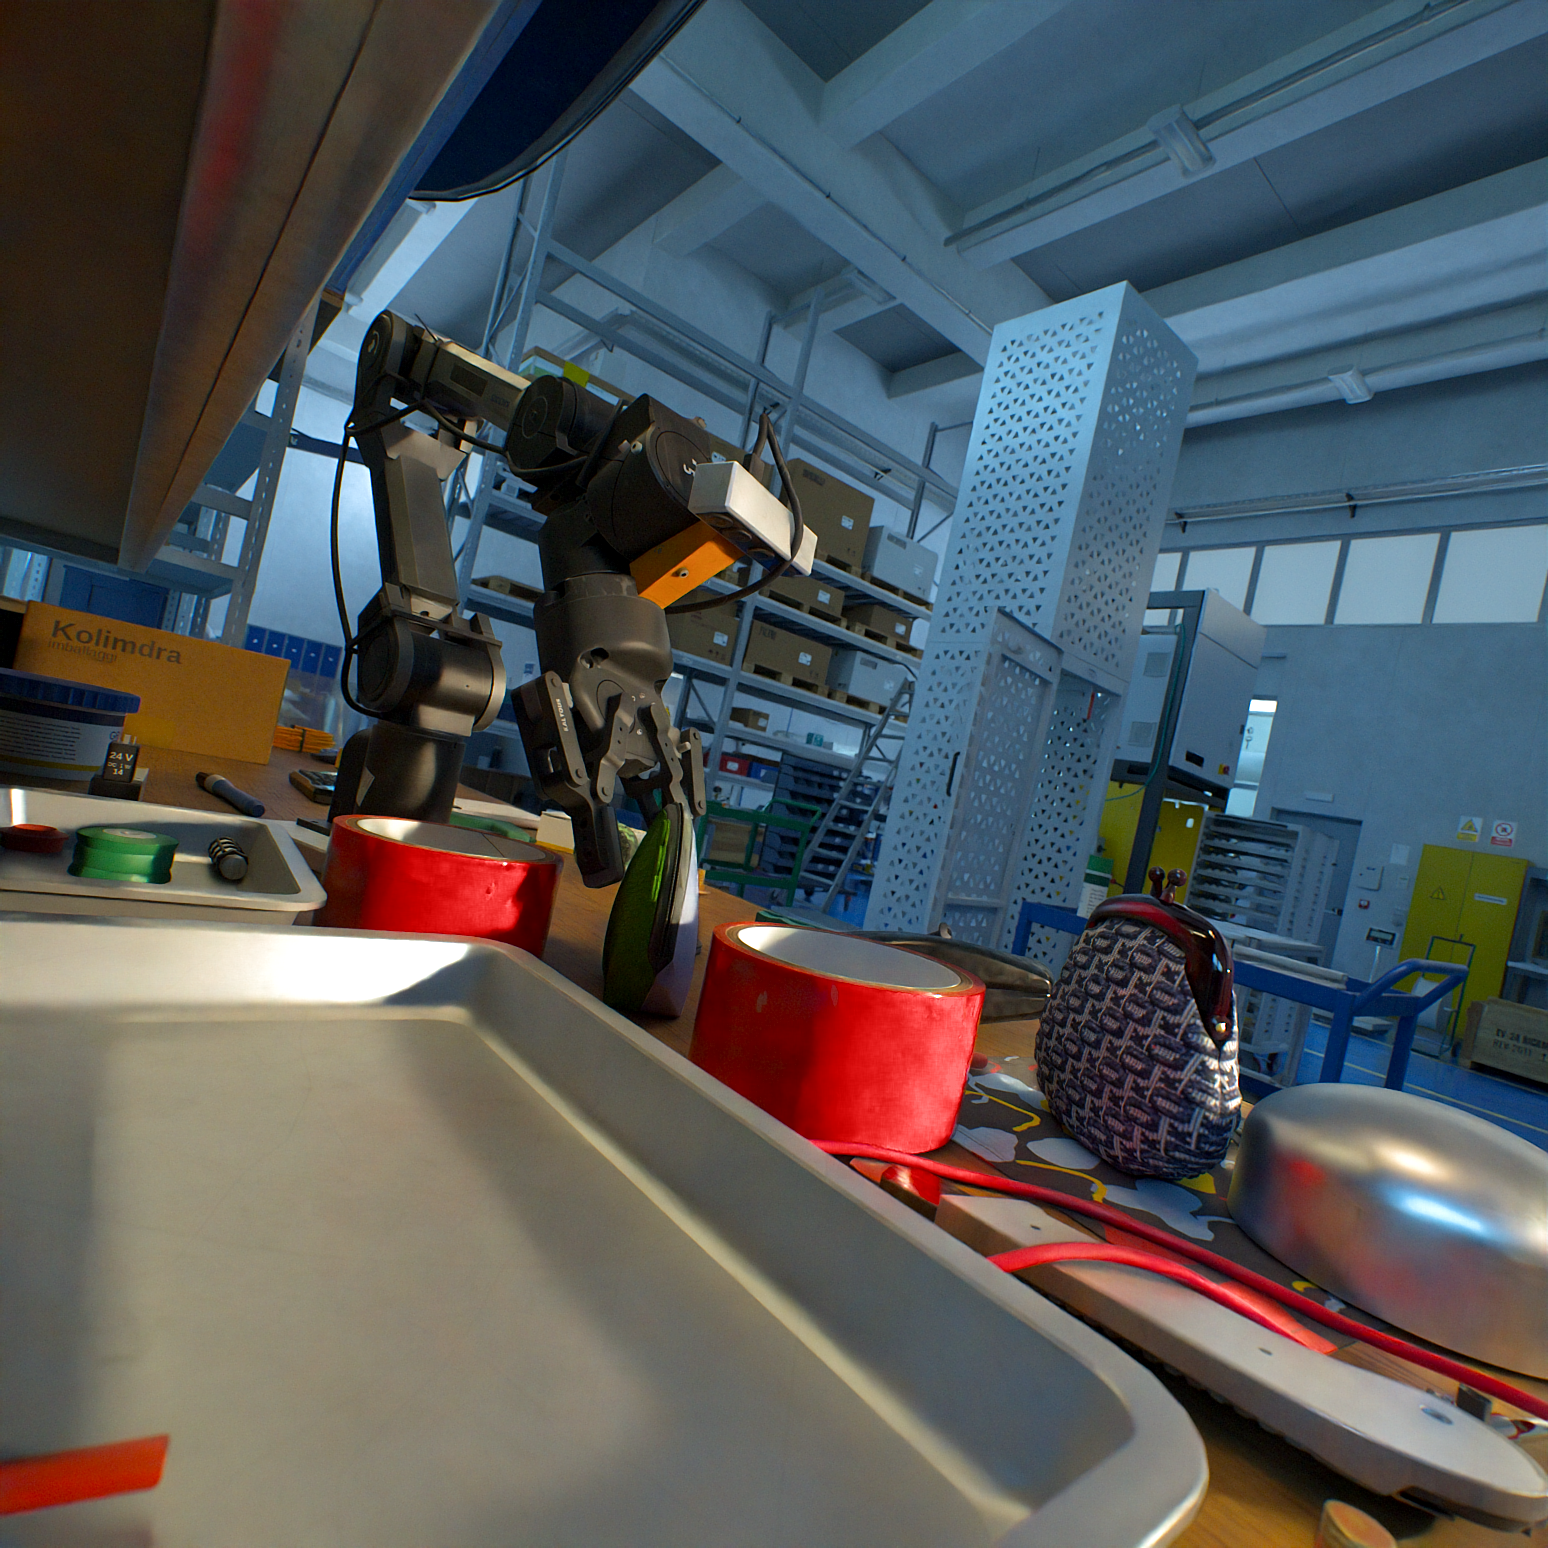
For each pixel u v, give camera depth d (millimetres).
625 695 465
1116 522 3676
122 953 264
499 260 12559
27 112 270
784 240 10716
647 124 9205
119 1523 112
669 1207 221
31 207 332
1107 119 7908
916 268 9142
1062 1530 109
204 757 1037
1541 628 9239
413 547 637
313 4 166
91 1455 110
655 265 10688
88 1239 162
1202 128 7052
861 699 10027
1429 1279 242
